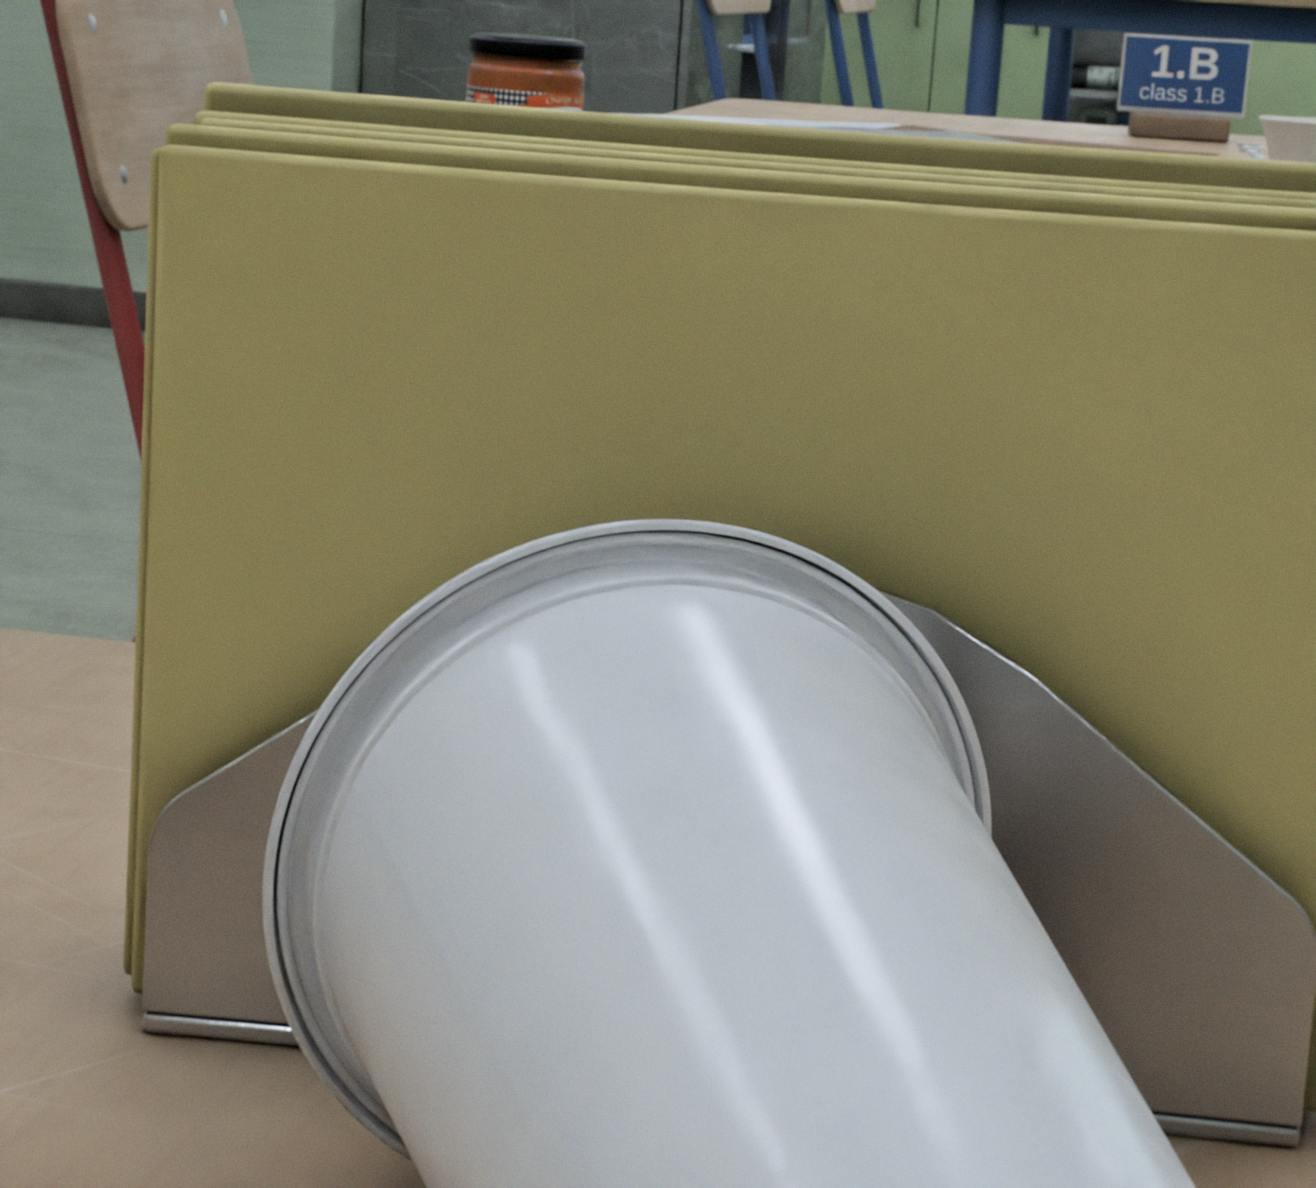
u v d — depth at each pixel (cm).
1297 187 43.1
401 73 596.1
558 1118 28.3
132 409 201.2
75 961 45.6
